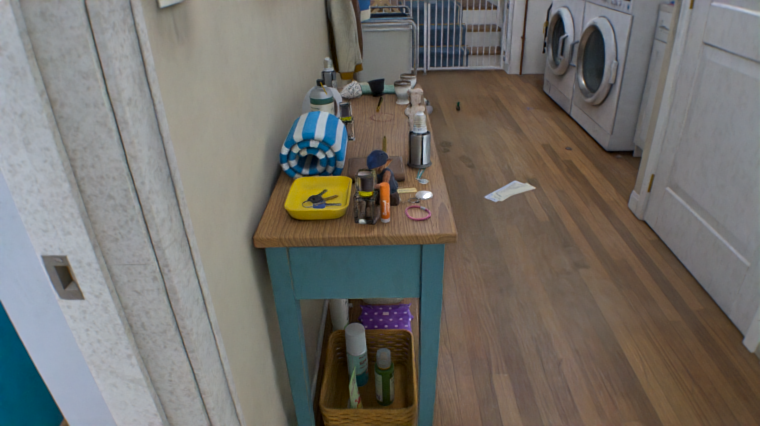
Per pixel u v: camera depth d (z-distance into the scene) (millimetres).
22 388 1215
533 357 1557
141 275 488
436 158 1032
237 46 770
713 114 1716
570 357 1548
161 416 586
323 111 1076
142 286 495
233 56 750
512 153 3027
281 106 1089
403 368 1305
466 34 4657
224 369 632
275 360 978
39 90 385
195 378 574
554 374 1490
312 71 1548
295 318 887
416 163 983
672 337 1599
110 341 521
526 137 3260
